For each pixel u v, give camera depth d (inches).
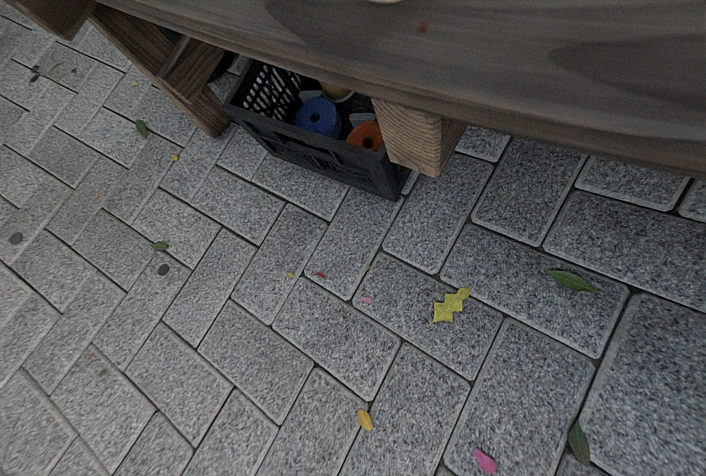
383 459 15.94
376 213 19.86
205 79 21.89
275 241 21.53
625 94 3.94
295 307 19.66
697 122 3.66
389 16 5.42
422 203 19.20
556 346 15.19
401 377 16.69
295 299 19.81
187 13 7.21
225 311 21.09
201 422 19.34
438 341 16.66
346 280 19.16
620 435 13.76
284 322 19.60
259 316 20.29
